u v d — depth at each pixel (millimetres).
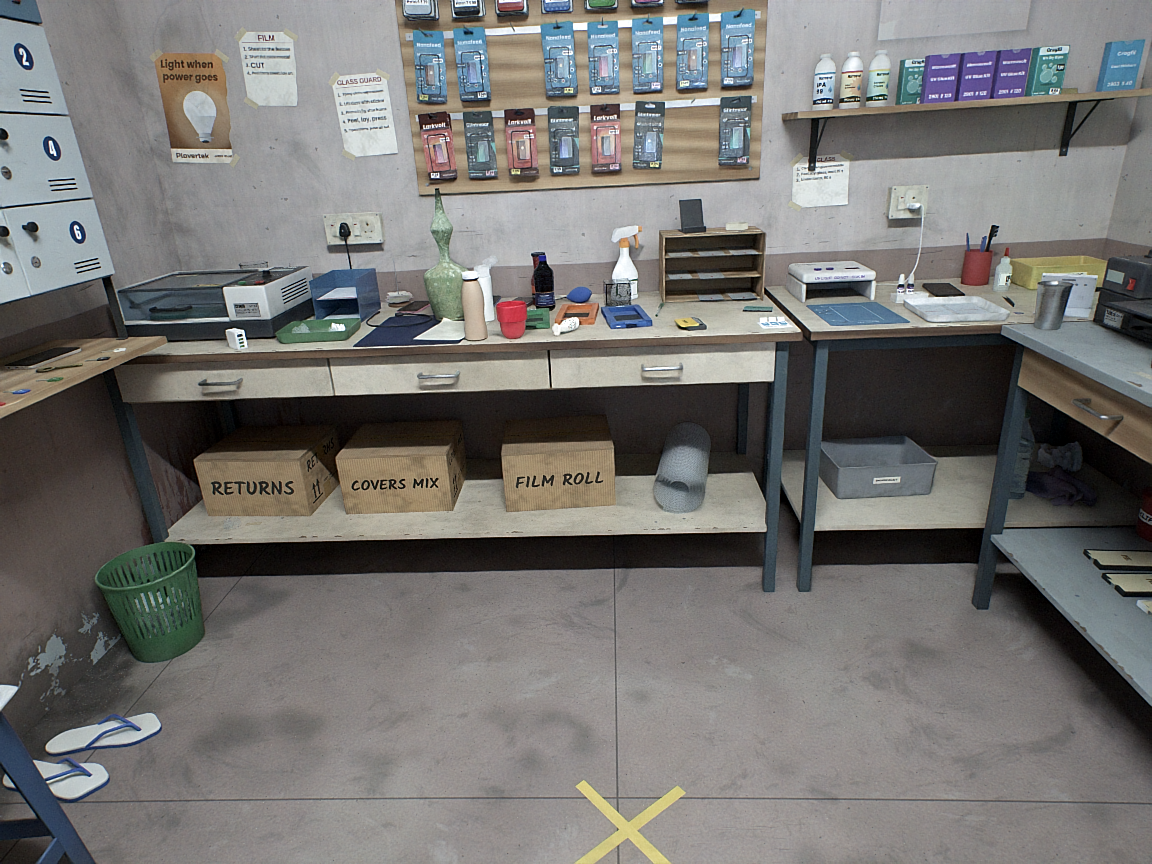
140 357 1948
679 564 2330
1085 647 1885
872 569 2253
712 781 1548
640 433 2624
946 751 1595
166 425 2362
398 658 1970
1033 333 1722
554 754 1636
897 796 1495
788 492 2282
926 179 2271
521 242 2394
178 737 1747
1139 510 2080
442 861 1409
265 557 2502
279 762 1658
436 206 2066
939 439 2582
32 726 1810
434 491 2251
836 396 2541
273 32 2200
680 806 1495
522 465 2194
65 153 1657
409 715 1771
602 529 2122
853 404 2549
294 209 2388
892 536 2427
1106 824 1421
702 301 2237
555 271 2424
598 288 2438
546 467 2199
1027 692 1748
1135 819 1429
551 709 1765
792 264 2278
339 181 2349
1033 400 2516
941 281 2328
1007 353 2460
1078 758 1566
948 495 2214
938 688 1771
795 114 2059
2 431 1744
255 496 2283
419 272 2445
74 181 1681
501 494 2367
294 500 2275
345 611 2184
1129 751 1578
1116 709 1688
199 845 1473
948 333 1830
